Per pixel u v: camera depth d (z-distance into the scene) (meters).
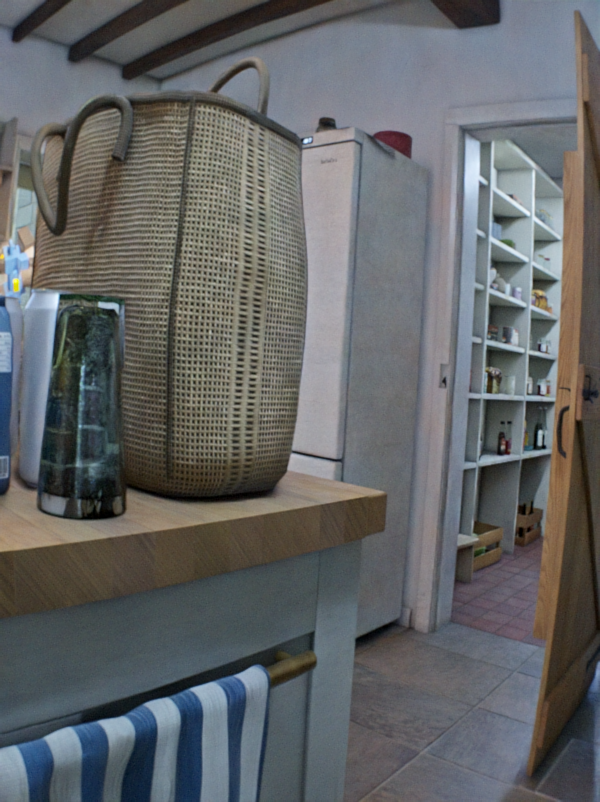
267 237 0.649
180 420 0.612
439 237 3.147
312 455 2.867
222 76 0.886
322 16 3.541
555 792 1.827
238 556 0.593
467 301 3.216
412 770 1.972
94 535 0.478
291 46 3.749
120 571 0.489
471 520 4.112
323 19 3.577
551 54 2.750
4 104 3.592
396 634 3.134
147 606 0.528
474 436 4.104
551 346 5.313
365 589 2.957
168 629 0.547
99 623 0.489
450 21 3.079
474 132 3.069
